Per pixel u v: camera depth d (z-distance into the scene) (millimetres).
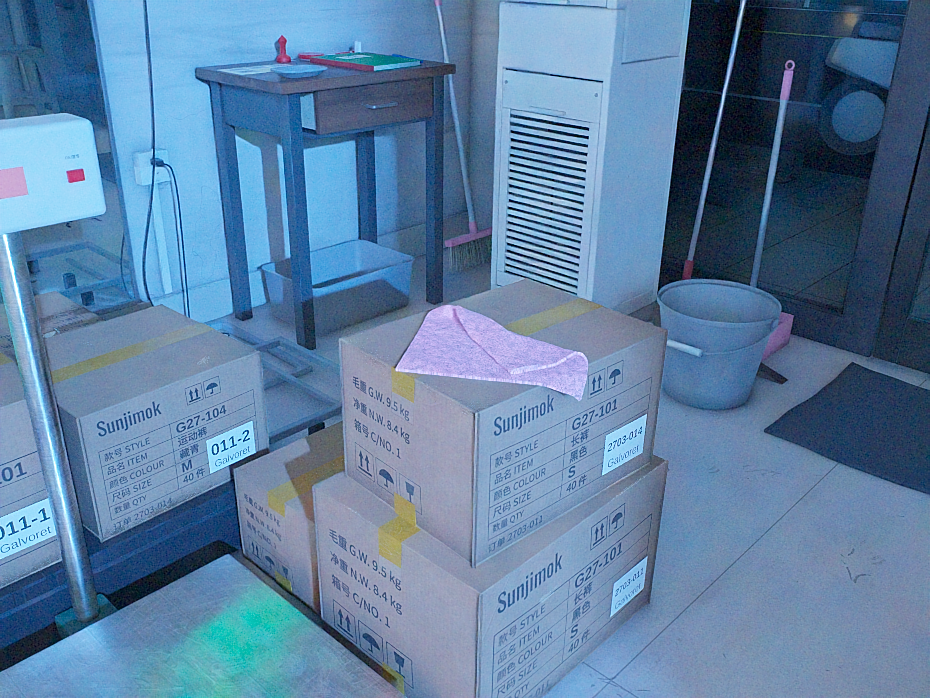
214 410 1552
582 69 2208
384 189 3052
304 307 2422
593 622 1396
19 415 1288
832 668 1415
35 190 1105
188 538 1562
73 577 1348
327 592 1413
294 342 2538
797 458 2000
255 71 2302
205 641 1304
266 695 1212
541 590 1234
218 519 1600
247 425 1620
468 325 1272
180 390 1487
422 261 3209
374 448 1269
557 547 1236
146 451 1468
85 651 1282
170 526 1527
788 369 2426
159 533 1512
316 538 1381
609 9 2109
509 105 2408
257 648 1292
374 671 1257
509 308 1376
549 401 1160
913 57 2195
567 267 2440
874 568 1647
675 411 2194
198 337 1643
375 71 2357
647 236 2529
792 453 2020
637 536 1423
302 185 2290
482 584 1138
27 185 1097
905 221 2319
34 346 1187
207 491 1599
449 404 1105
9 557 1344
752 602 1555
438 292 2815
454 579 1154
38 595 1376
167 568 1548
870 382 2338
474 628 1156
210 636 1313
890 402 2244
